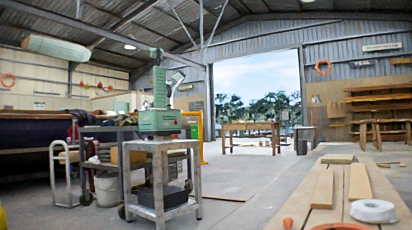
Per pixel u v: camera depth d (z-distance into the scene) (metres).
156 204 1.485
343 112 8.639
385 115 7.877
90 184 2.227
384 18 7.914
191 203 1.736
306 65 9.538
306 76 9.616
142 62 14.178
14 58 9.028
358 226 0.765
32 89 9.744
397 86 7.307
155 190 1.488
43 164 3.015
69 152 2.122
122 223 1.698
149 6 8.400
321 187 1.308
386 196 1.102
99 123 3.021
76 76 11.740
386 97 7.671
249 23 10.980
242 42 11.128
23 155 2.312
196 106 12.109
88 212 1.912
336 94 8.797
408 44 7.614
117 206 2.102
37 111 2.423
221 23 11.518
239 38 11.042
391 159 3.926
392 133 7.739
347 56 8.779
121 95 10.918
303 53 9.666
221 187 2.781
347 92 8.587
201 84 12.256
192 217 1.833
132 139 3.865
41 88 10.112
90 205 2.106
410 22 7.463
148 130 1.672
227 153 6.489
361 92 8.324
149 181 2.816
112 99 11.269
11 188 2.582
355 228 0.757
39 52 7.305
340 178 1.599
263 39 10.593
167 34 11.535
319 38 9.335
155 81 1.632
